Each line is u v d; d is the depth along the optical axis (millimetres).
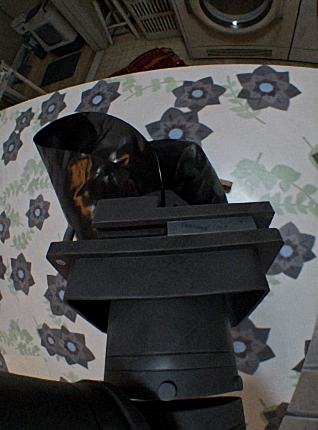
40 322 231
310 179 155
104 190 169
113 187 169
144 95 212
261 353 153
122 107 219
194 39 998
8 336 253
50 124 180
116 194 172
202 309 74
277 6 639
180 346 62
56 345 220
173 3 775
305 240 153
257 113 173
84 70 1487
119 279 77
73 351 211
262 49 959
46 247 235
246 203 97
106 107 227
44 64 1716
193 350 62
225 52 1055
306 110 159
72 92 251
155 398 51
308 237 152
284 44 874
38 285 236
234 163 176
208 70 192
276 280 157
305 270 150
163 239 85
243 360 157
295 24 746
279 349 149
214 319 73
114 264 82
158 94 207
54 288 226
